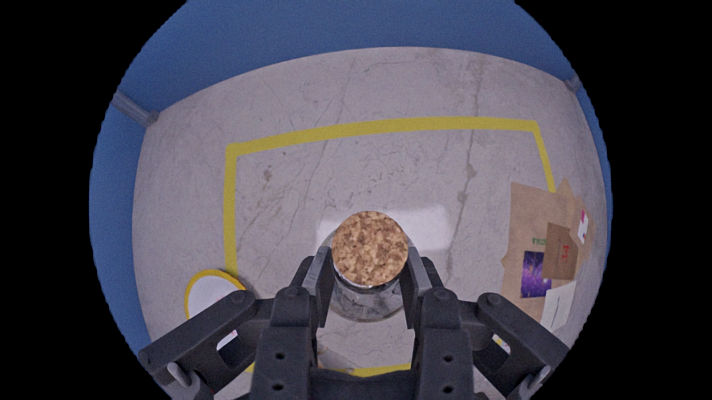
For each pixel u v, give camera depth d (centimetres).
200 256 44.5
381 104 46.3
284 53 48.0
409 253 10.2
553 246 37.2
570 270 35.4
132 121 45.4
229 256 43.8
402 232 7.8
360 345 38.8
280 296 7.1
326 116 46.9
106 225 34.4
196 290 39.6
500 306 5.8
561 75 40.8
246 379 38.8
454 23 38.0
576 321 31.2
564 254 36.4
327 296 9.5
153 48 25.4
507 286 37.4
